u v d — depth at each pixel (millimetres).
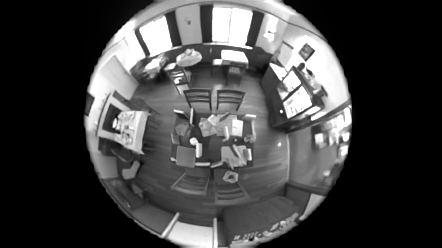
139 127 1019
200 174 1044
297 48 820
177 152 893
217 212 1001
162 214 609
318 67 498
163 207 873
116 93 1232
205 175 1043
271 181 1312
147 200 783
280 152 1597
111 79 846
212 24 1177
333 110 366
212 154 913
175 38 1450
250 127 1057
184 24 1093
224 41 1827
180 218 719
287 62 1388
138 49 1278
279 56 1627
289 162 1469
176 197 1104
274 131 1813
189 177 1360
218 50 2140
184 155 886
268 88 1953
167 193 1113
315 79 685
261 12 565
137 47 1173
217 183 996
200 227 558
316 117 799
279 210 531
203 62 2621
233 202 534
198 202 1112
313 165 1277
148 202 769
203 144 953
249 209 883
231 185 1326
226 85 2241
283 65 1594
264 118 1942
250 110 2011
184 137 974
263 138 1741
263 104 2109
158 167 1361
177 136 943
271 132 1801
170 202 1005
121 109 1457
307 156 1467
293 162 1455
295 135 1771
